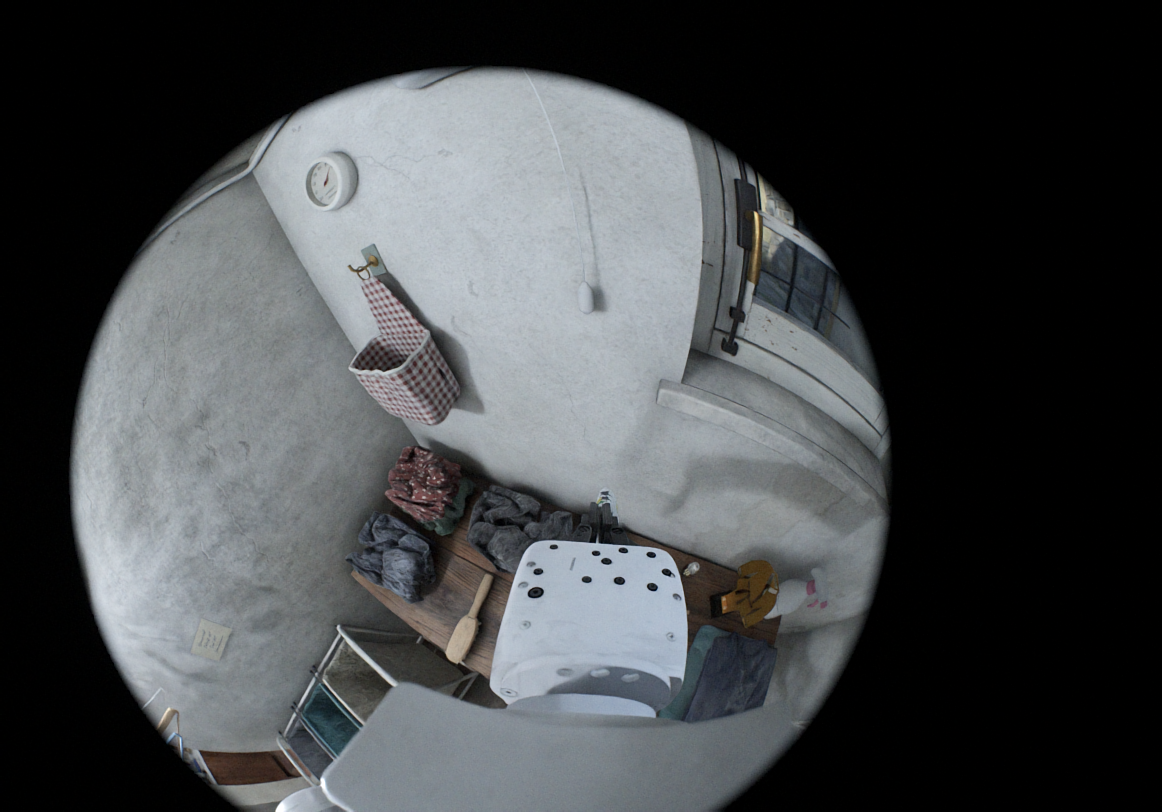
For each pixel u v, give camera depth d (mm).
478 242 239
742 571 370
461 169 151
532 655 90
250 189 140
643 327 234
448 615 642
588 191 132
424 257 287
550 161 116
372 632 917
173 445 269
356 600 853
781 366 185
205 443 338
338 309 470
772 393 207
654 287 187
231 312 291
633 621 93
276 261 314
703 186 80
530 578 136
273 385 443
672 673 66
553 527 608
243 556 462
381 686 879
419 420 496
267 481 495
